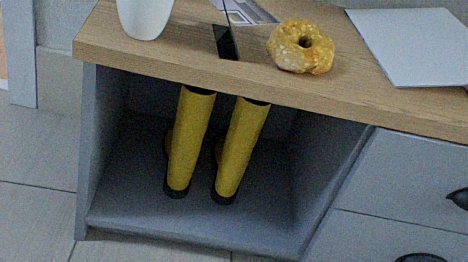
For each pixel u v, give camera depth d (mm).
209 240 868
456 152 693
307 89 646
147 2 583
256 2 848
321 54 666
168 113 1108
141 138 1035
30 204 908
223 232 883
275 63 666
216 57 651
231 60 655
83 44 593
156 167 975
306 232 859
